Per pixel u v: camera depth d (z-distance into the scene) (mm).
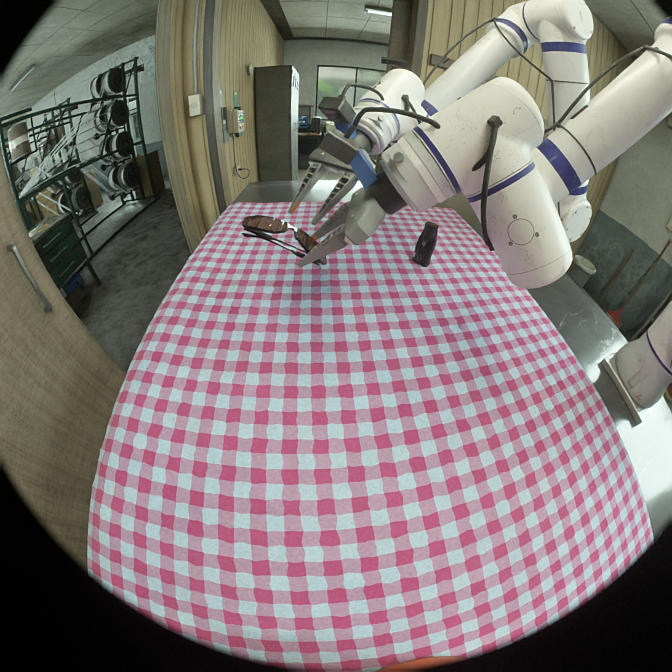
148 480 173
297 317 467
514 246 238
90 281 1416
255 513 188
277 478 233
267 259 613
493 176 216
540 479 212
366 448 281
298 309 485
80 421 308
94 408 384
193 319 423
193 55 775
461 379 375
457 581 112
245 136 2166
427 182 244
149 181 3156
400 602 97
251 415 301
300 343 419
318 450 273
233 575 107
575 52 253
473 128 203
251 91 2095
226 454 245
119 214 2765
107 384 475
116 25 1237
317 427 301
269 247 659
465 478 238
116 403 244
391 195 279
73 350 361
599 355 398
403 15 879
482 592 88
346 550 162
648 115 119
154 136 3718
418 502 216
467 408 330
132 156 2612
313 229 759
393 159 243
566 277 674
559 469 216
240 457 247
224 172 1322
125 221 2561
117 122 2077
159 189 3454
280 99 2304
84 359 399
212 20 676
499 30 348
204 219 1437
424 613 77
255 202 927
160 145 3891
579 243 2073
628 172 1298
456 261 677
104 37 1338
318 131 4060
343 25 2493
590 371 365
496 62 408
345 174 362
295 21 2275
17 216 175
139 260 1876
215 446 250
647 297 1205
